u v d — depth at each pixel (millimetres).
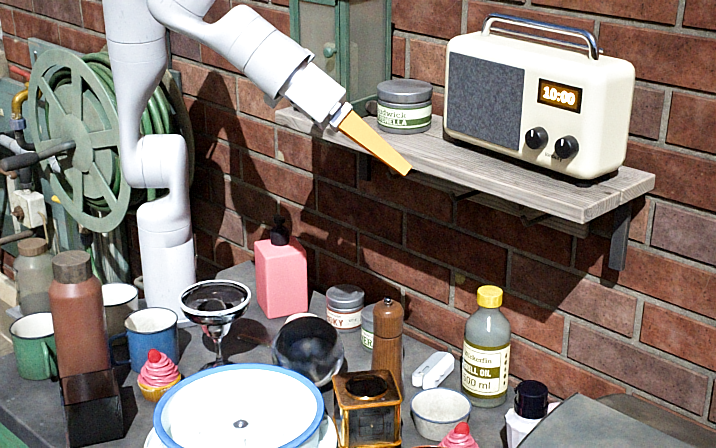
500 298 1451
